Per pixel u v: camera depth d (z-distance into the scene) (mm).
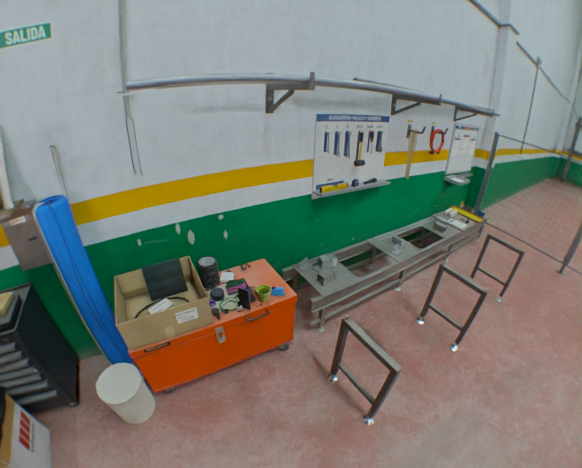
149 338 1331
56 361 1312
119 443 1269
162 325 1341
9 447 766
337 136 2116
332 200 2428
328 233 2596
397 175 2763
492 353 1901
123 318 1395
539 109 4812
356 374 1858
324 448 1377
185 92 1416
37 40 841
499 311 2337
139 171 1488
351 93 2004
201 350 1561
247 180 1910
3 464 676
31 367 1075
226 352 1686
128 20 1049
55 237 1168
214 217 1905
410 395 1669
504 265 3061
